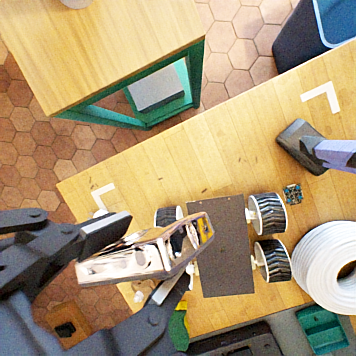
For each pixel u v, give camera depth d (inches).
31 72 13.65
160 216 11.66
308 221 13.34
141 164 13.19
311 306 14.65
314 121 11.90
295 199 12.96
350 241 11.31
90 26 12.77
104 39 12.89
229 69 39.91
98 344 2.18
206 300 15.31
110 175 13.51
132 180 13.49
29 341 2.12
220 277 12.29
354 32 30.29
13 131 45.72
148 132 43.78
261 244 12.44
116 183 13.61
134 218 14.12
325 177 12.61
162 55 12.88
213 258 12.02
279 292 14.73
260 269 13.38
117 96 42.48
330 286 11.99
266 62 39.20
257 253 13.90
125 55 13.02
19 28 13.06
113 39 12.85
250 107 11.96
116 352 2.29
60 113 14.82
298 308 14.85
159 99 32.71
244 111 12.03
